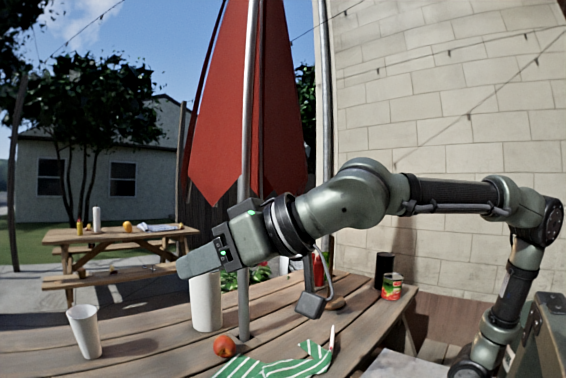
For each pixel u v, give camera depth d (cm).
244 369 56.2
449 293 131.4
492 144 114.7
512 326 23.2
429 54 140.5
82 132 396.6
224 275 219.4
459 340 118.9
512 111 102.9
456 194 20.7
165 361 55.4
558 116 79.9
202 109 59.6
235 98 57.6
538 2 71.7
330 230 22.3
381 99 172.2
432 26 135.1
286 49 67.0
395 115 164.5
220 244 23.9
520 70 94.6
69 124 364.0
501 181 20.8
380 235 173.3
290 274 142.3
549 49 76.0
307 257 22.6
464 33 118.5
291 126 64.9
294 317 89.2
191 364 56.2
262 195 90.4
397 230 163.5
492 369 24.5
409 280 153.9
